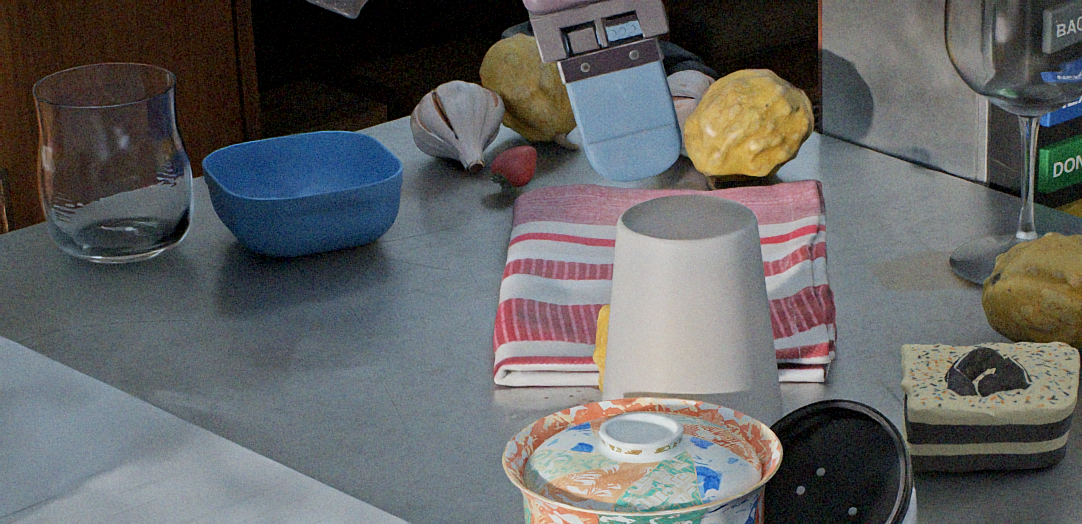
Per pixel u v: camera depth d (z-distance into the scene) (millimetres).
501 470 1435
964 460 1403
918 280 1624
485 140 1800
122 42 3011
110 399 1483
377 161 1727
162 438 1440
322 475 1438
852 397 1493
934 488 1400
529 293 1593
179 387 1537
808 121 1748
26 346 1592
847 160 1793
